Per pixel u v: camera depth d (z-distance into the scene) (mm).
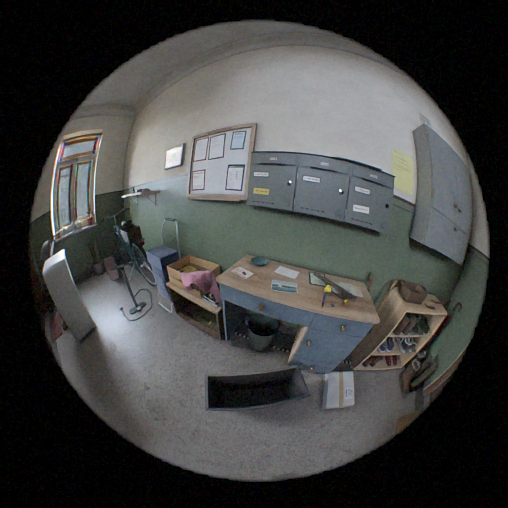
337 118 577
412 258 648
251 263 1013
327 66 324
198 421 392
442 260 475
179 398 530
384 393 424
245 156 903
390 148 498
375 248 773
